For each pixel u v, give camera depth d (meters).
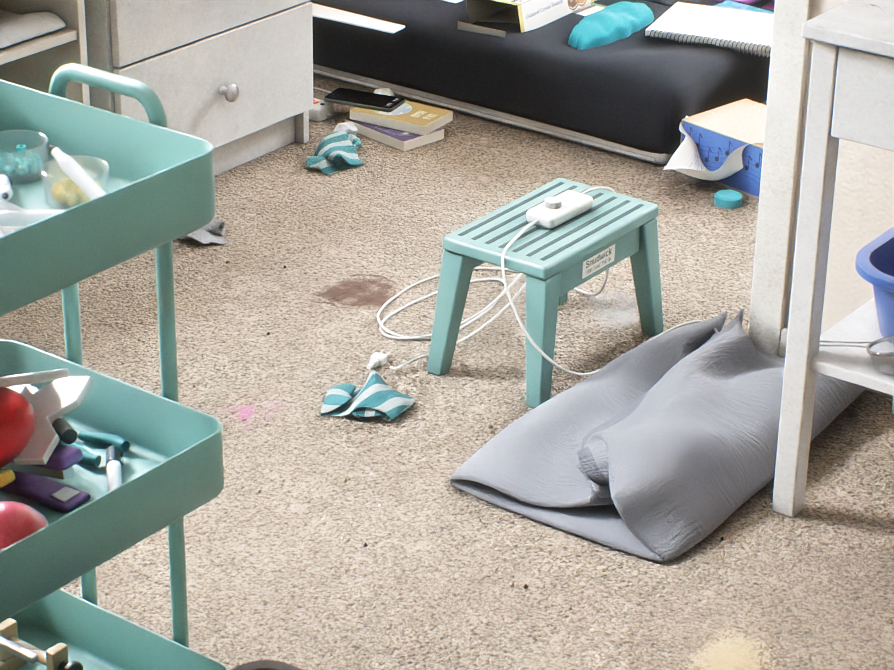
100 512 2.099
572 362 3.455
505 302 3.655
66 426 2.217
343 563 2.900
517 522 3.004
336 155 4.179
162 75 3.900
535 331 3.272
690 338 3.374
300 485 3.087
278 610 2.795
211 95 4.022
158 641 2.426
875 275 2.908
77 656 2.510
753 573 2.893
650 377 3.316
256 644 2.724
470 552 2.930
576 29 4.393
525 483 3.049
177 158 2.147
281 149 4.286
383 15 4.524
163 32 3.872
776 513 3.037
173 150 2.146
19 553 2.020
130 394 2.311
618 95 4.205
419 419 3.273
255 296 3.661
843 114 2.762
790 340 2.926
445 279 3.350
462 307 3.375
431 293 3.673
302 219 3.966
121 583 2.846
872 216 3.283
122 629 2.458
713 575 2.887
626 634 2.757
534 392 3.300
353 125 4.341
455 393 3.351
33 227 1.921
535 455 3.101
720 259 3.832
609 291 3.702
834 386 3.249
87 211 1.972
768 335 3.455
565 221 3.378
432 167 4.211
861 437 3.243
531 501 3.022
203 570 2.879
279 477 3.107
